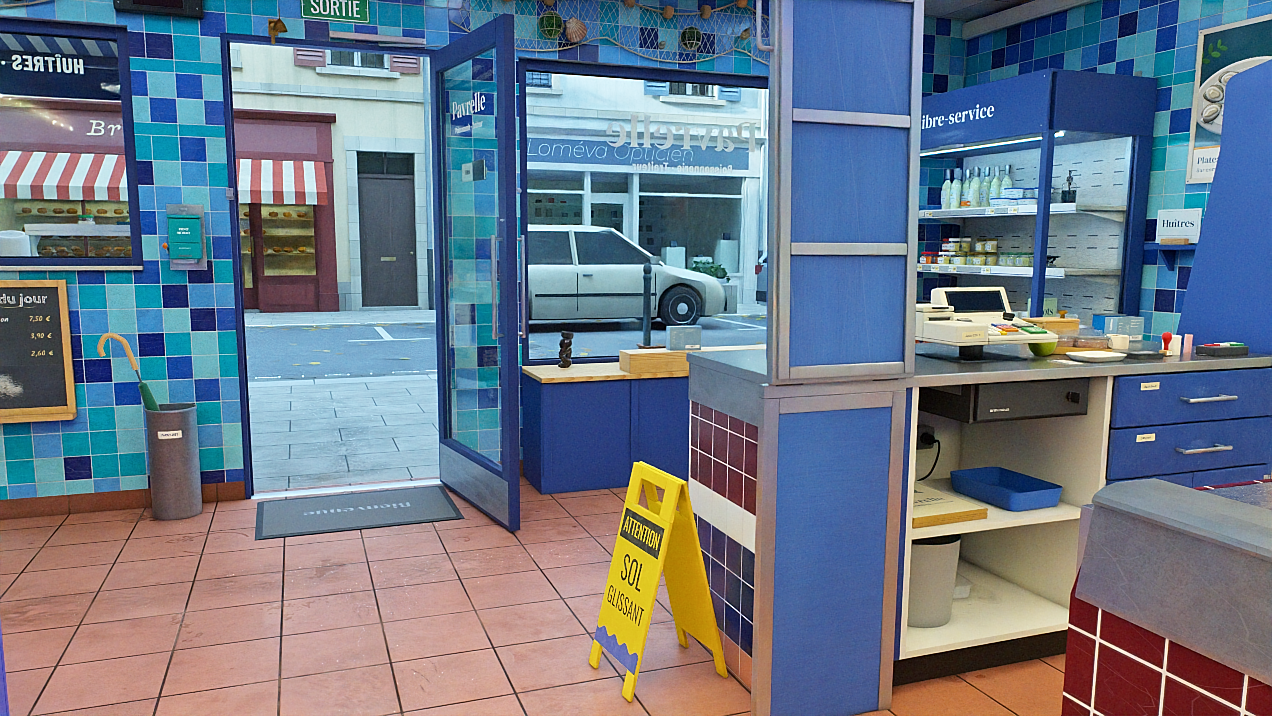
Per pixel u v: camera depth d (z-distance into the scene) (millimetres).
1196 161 4036
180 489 3977
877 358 2197
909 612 2592
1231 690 1038
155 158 3992
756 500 2201
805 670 2288
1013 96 4181
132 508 4144
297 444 5488
